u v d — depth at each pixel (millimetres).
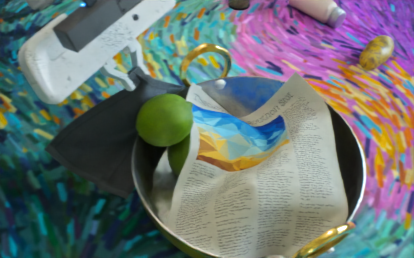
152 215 486
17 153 623
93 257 521
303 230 517
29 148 630
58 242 533
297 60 759
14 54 773
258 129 642
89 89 710
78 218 556
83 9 430
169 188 585
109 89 710
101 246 531
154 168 602
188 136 562
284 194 505
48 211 561
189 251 476
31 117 670
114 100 565
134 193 582
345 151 585
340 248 529
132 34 517
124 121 580
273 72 738
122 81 534
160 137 530
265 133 634
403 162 615
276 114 647
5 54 774
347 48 784
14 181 591
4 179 593
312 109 609
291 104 635
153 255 525
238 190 506
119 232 544
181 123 528
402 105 691
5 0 899
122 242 535
